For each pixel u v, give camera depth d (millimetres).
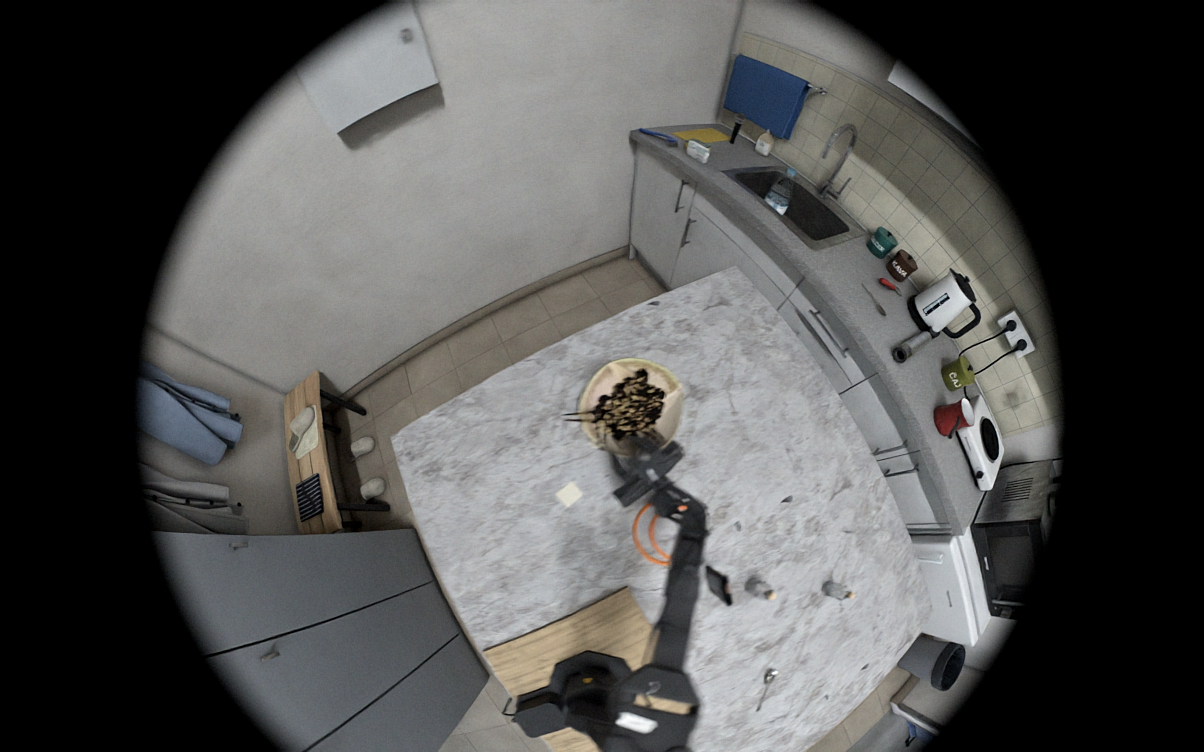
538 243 1430
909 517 669
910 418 564
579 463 662
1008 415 462
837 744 806
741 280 821
